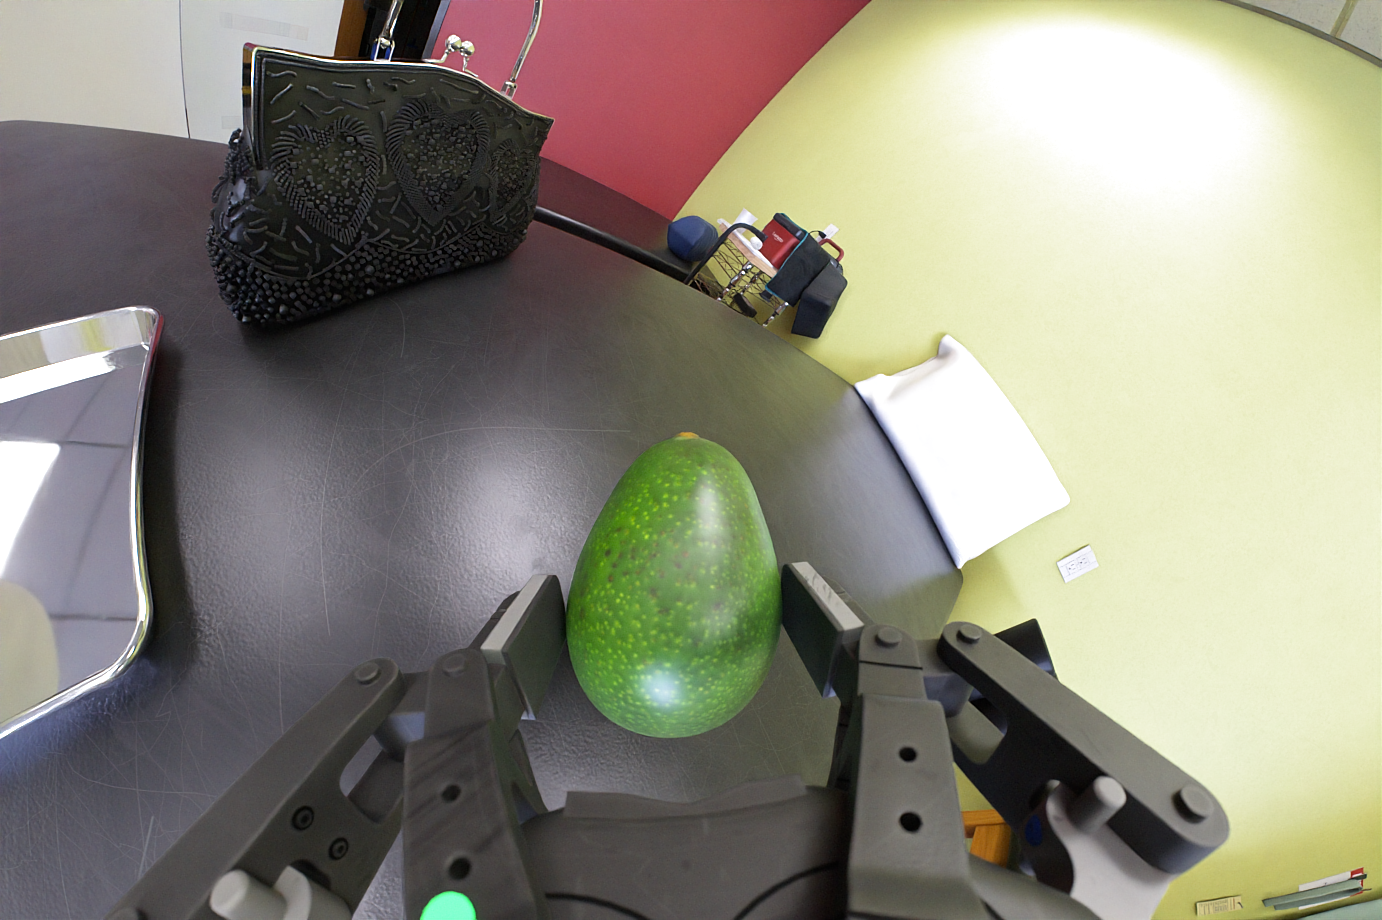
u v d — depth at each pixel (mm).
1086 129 399
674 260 1477
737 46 1122
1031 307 703
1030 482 661
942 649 54
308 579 73
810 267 1111
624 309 344
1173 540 406
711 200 1934
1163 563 421
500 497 156
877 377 961
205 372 52
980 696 557
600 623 70
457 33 586
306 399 95
